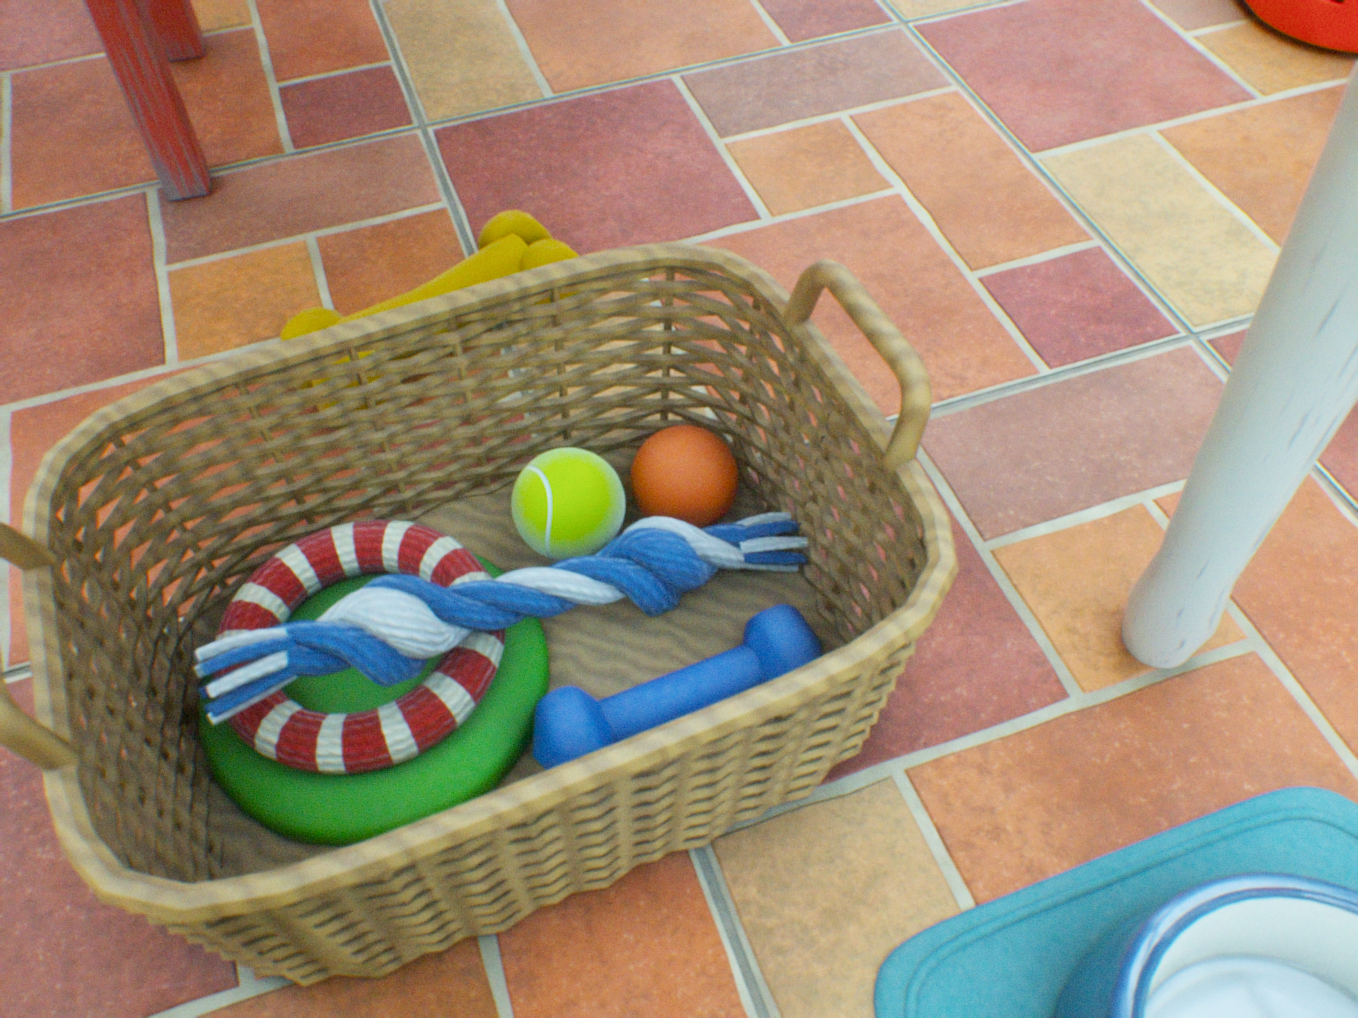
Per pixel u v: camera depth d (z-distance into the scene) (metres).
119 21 0.837
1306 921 0.519
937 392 0.798
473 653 0.608
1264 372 0.493
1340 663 0.660
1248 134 0.974
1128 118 0.992
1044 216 0.913
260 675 0.534
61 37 1.117
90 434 0.590
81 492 0.761
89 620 0.564
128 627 0.612
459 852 0.471
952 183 0.942
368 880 0.457
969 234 0.902
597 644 0.673
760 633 0.618
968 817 0.609
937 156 0.965
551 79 1.051
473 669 0.605
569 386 0.719
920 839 0.602
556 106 1.024
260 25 1.124
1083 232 0.900
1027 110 1.003
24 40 1.115
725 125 1.000
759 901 0.584
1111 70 1.038
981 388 0.801
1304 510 0.728
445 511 0.736
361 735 0.580
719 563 0.665
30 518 0.554
